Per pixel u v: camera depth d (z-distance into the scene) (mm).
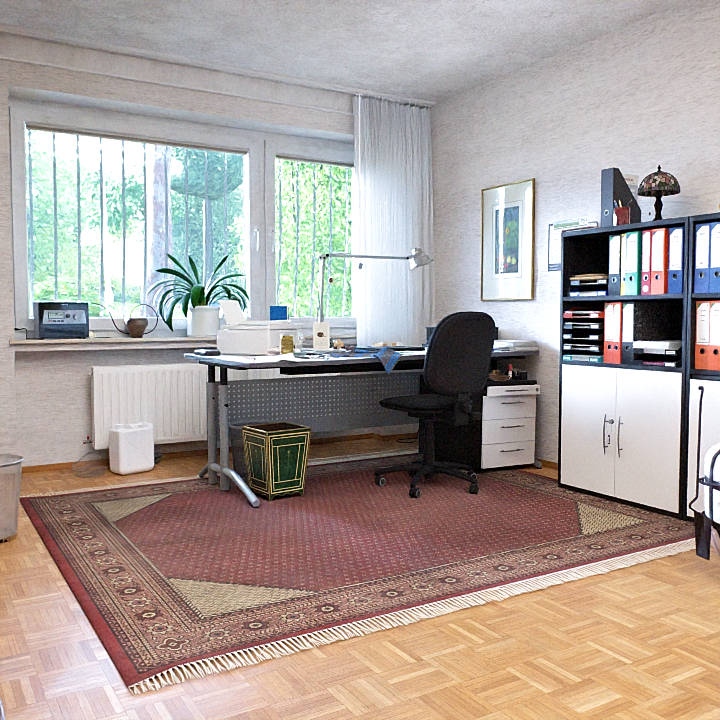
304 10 4023
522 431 4725
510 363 5135
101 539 3254
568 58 4609
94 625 2349
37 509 3759
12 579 2785
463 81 5242
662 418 3633
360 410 4909
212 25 4230
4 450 4476
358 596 2591
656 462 3670
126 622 2372
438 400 4111
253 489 4041
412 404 4028
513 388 4622
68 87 4569
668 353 3598
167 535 3313
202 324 5065
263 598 2573
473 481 4052
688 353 3501
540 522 3518
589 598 2595
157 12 4048
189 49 4610
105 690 1959
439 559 2984
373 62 4849
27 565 2941
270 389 4568
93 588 2669
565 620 2408
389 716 1831
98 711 1855
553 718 1822
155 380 4936
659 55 4054
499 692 1947
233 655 2161
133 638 2254
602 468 3960
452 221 5638
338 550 3100
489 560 2972
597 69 4419
